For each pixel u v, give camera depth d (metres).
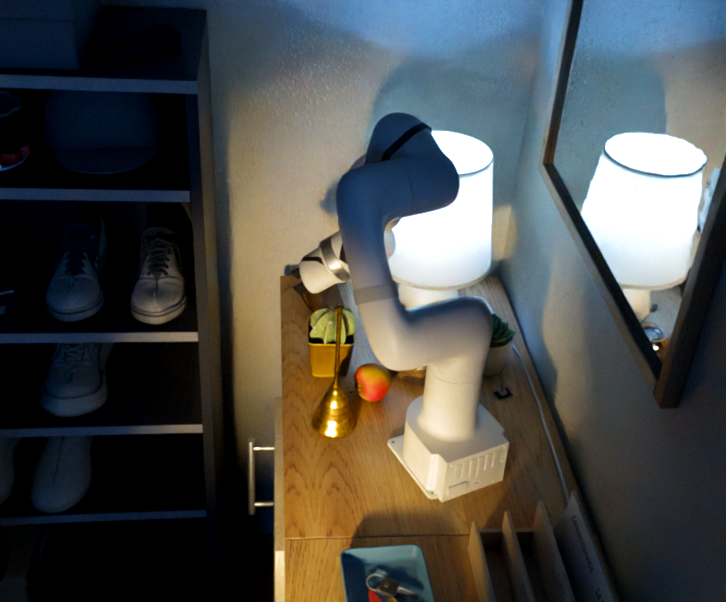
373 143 1.352
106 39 1.450
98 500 1.815
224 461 2.132
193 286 1.688
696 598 1.076
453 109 1.736
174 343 1.877
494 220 1.873
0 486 1.780
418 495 1.386
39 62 1.332
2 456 1.821
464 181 1.494
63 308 1.553
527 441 1.493
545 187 1.631
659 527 1.170
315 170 1.780
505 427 1.517
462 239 1.542
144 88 1.340
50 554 2.060
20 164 1.471
